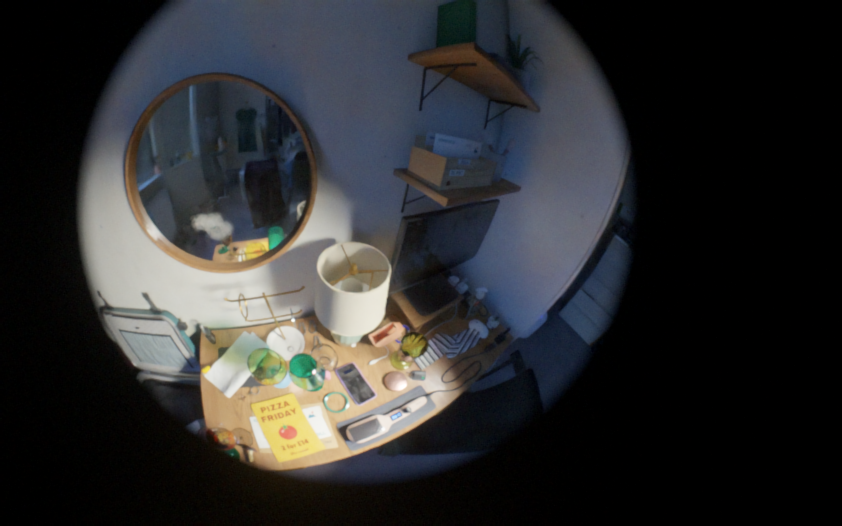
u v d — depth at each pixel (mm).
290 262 526
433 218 457
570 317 950
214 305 475
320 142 408
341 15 275
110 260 226
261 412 282
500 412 265
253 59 263
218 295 466
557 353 734
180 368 360
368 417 321
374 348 552
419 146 458
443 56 297
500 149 657
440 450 256
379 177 518
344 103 386
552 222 472
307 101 352
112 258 231
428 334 600
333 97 370
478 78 368
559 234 442
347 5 264
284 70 301
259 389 354
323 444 228
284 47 275
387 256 698
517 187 540
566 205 412
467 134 588
